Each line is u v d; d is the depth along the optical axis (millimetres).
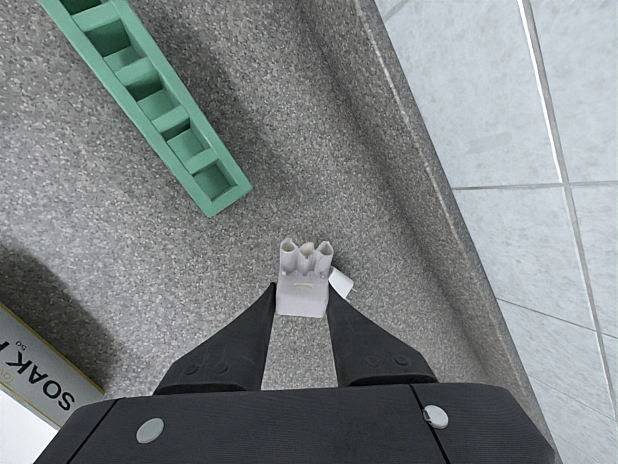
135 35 135
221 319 232
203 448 59
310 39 231
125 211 193
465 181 228
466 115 191
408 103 211
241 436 61
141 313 206
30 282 176
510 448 58
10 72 160
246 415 67
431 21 169
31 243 174
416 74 200
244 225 229
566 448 399
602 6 114
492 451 57
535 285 242
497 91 166
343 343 101
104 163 184
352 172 267
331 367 289
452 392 72
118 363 204
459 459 56
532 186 188
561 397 324
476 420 64
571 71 134
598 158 148
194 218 212
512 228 222
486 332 327
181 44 193
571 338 250
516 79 154
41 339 180
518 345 324
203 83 202
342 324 113
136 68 138
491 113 177
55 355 181
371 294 298
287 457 57
